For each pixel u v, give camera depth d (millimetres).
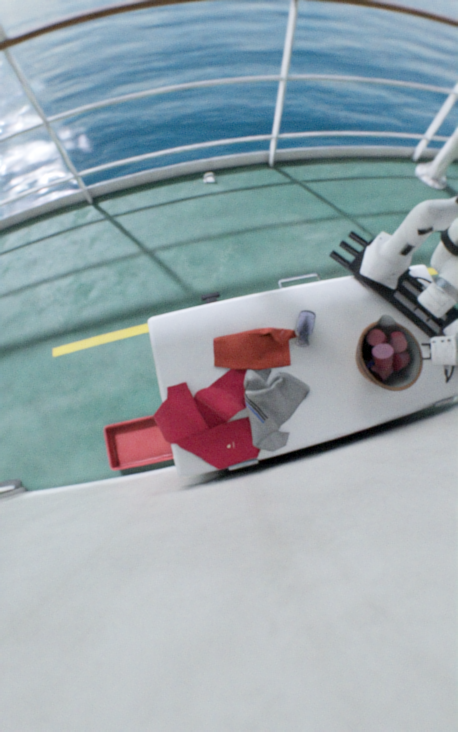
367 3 701
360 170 1701
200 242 1524
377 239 700
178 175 1674
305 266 1477
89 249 1532
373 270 725
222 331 740
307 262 1484
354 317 747
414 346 626
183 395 687
